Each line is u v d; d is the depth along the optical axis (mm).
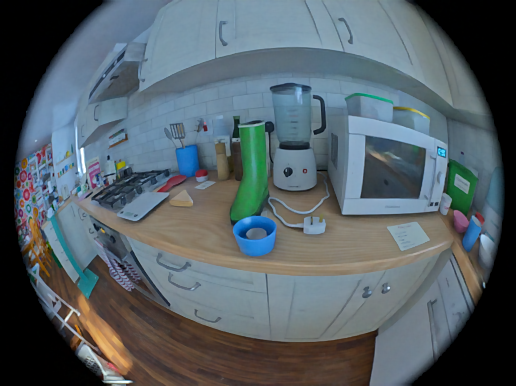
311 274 316
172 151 986
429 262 275
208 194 656
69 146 1406
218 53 419
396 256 261
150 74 483
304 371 452
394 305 396
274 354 638
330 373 366
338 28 278
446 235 214
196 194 665
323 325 507
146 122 944
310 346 656
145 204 562
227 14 321
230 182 756
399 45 196
